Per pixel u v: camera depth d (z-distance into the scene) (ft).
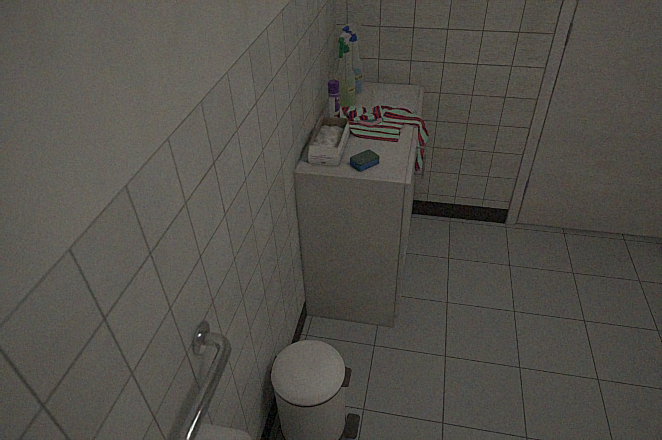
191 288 3.490
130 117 2.560
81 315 2.345
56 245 2.134
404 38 7.316
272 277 5.485
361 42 7.481
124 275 2.659
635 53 6.827
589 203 8.471
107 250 2.488
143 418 3.026
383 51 7.502
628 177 8.022
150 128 2.755
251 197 4.517
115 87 2.412
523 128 7.838
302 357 5.452
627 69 6.980
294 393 5.170
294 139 5.760
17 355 1.983
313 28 6.065
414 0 6.954
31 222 1.982
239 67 3.907
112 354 2.630
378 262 6.513
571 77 7.202
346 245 6.432
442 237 8.818
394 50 7.459
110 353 2.611
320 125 6.418
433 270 8.196
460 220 9.168
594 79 7.155
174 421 3.455
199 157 3.388
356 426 6.006
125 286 2.680
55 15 1.987
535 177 8.360
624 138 7.623
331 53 7.260
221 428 3.844
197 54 3.202
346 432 5.951
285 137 5.386
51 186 2.067
